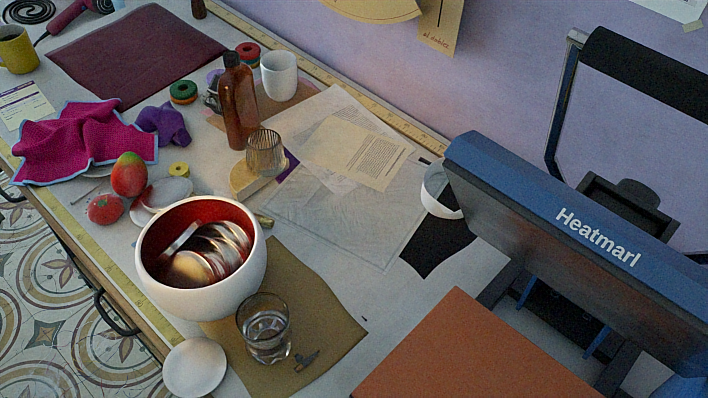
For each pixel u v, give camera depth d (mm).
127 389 1722
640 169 937
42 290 1938
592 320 892
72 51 1378
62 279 1969
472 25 1015
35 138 1106
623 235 448
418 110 1255
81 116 1160
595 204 479
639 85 395
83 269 1777
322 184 1116
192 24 1472
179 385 837
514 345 787
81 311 1891
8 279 1963
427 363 767
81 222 1041
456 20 990
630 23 809
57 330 1839
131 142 1139
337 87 1301
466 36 1039
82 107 1243
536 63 965
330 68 1362
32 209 2169
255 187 1089
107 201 1031
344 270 989
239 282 808
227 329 908
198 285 842
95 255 994
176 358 864
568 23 879
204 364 858
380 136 1209
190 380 842
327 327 914
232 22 1471
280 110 1251
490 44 1011
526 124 1058
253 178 1081
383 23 1073
